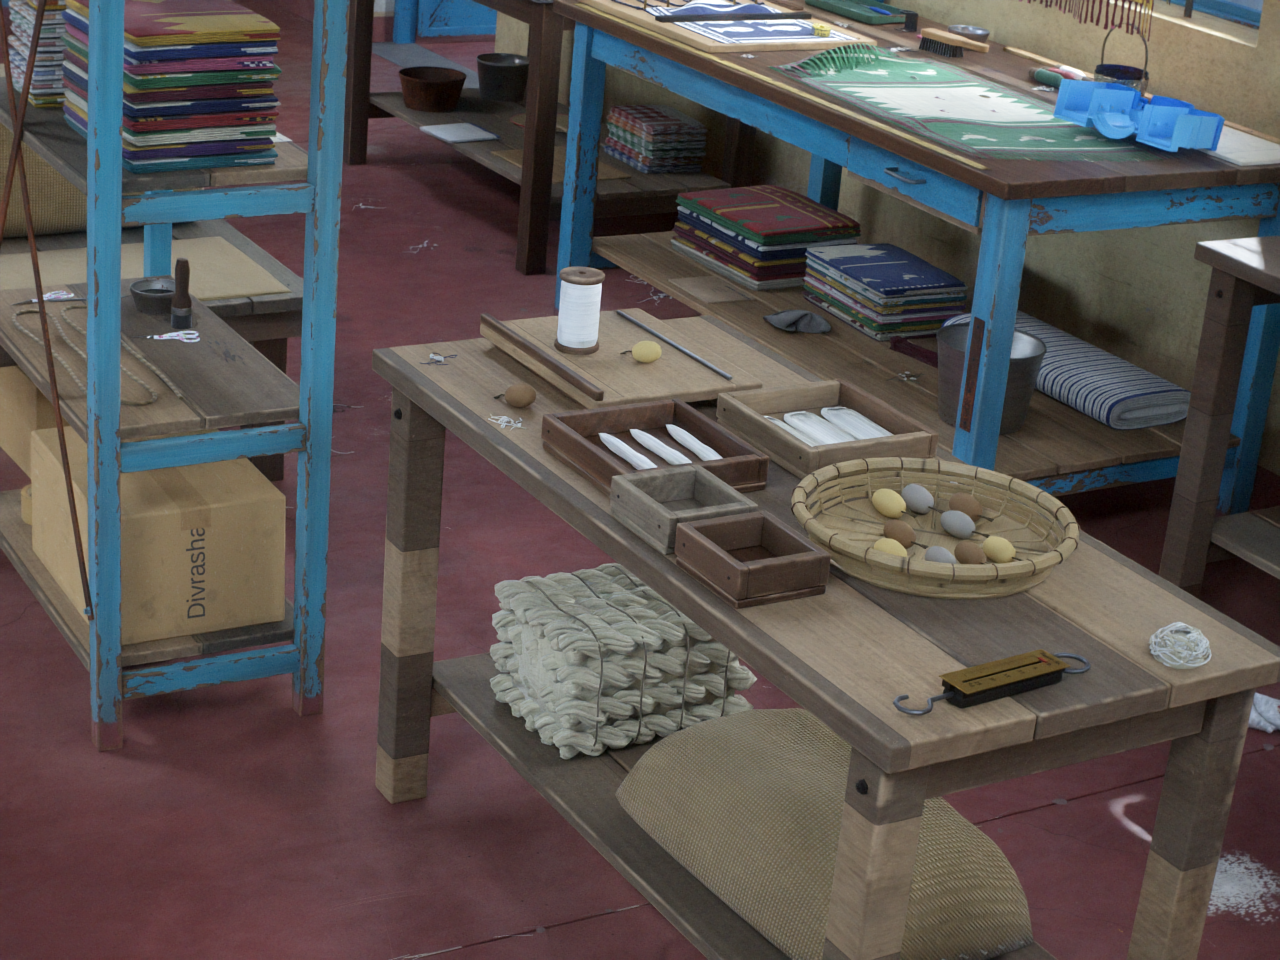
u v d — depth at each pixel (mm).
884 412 3061
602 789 3147
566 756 3192
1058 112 4483
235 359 3704
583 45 5381
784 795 2805
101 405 3316
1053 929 3261
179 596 3576
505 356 3268
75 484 3583
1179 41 4880
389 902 3201
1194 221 4388
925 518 2810
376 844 3343
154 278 3937
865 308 5070
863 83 4751
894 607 2576
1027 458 4447
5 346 3716
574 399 3110
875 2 5593
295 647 3650
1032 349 4620
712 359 3214
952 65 5020
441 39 8836
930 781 2375
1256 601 4410
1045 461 4439
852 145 4522
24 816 3326
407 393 3167
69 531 3634
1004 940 2787
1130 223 4306
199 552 3566
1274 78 4652
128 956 3019
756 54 4948
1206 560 4228
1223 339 4017
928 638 2510
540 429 3009
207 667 3572
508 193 6774
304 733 3637
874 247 5309
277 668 3636
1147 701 2432
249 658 3604
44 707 3641
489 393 3121
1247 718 2578
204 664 3569
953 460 3021
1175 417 4701
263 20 3350
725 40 4970
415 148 7198
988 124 4467
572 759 3219
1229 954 3226
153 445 3388
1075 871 3417
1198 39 4829
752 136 6210
